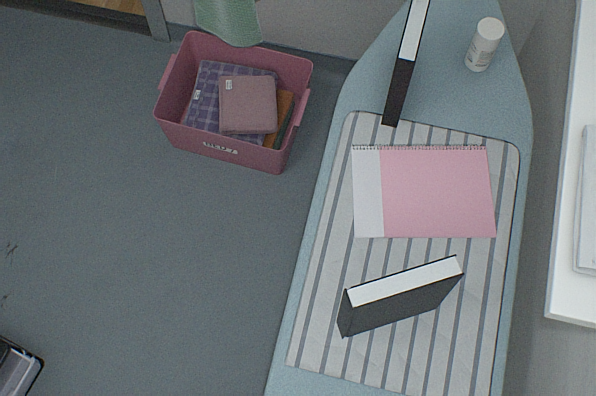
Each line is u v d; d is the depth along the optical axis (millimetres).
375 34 2114
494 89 1333
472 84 1337
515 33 1955
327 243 1214
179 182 2220
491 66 1353
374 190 1243
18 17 2469
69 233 2156
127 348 2019
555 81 1525
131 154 2259
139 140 2278
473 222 1220
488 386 1120
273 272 2104
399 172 1256
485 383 1122
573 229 712
